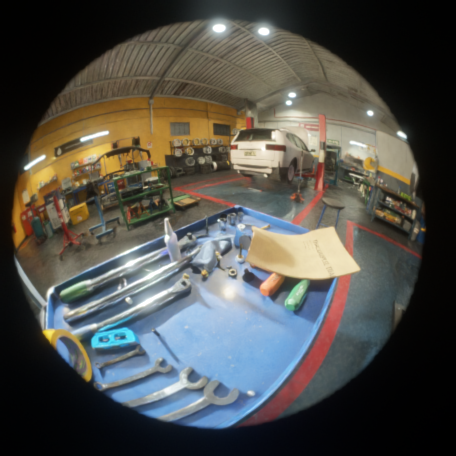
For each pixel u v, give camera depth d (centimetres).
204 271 31.1
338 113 499.9
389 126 227.7
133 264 32.2
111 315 20.5
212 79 448.8
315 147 749.9
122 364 11.7
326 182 512.1
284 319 20.8
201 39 170.5
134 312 20.8
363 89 162.9
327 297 21.5
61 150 271.4
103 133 354.9
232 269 32.7
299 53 197.4
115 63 148.9
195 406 7.1
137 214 253.8
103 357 11.3
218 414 6.0
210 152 768.0
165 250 37.9
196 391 10.0
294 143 334.3
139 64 215.6
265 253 32.1
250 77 449.6
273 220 52.0
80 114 263.7
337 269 25.0
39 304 13.2
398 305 39.2
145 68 251.4
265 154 319.9
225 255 38.9
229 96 638.2
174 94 506.5
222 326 21.1
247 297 26.5
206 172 720.8
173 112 564.7
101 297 24.0
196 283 30.5
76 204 368.8
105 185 485.9
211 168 781.4
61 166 299.5
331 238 36.0
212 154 827.3
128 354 13.7
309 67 279.2
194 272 33.6
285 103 736.5
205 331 20.3
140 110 454.2
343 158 628.3
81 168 377.8
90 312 18.5
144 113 474.4
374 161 178.9
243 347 17.1
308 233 41.6
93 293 24.4
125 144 483.2
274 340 17.4
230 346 17.5
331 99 475.6
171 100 524.5
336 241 34.2
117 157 481.5
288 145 301.6
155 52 184.1
